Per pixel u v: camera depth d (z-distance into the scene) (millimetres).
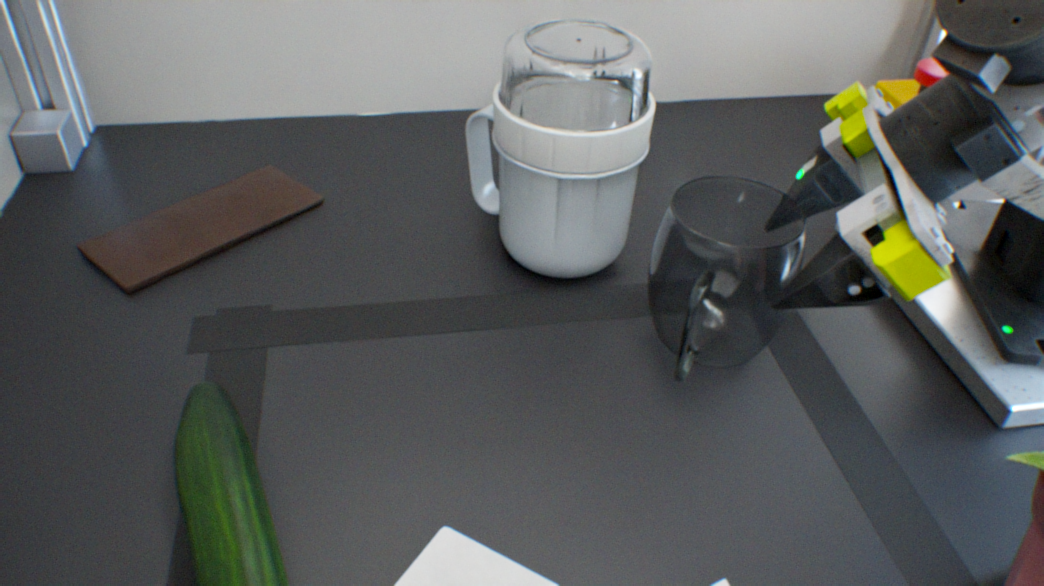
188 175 670
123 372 495
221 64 714
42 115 663
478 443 464
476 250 607
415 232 622
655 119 784
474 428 472
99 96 712
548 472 450
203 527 375
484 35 740
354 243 607
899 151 422
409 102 767
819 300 443
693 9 761
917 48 813
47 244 591
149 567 396
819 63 820
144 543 406
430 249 605
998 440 482
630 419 483
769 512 436
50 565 394
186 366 501
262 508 385
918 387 514
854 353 536
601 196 528
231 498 381
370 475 443
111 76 704
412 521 422
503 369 511
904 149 421
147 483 433
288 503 427
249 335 525
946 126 409
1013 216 557
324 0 696
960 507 443
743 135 766
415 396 490
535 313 553
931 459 469
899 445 476
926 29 800
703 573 406
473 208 650
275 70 726
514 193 542
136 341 517
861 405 500
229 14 690
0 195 620
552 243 548
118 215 622
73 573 392
